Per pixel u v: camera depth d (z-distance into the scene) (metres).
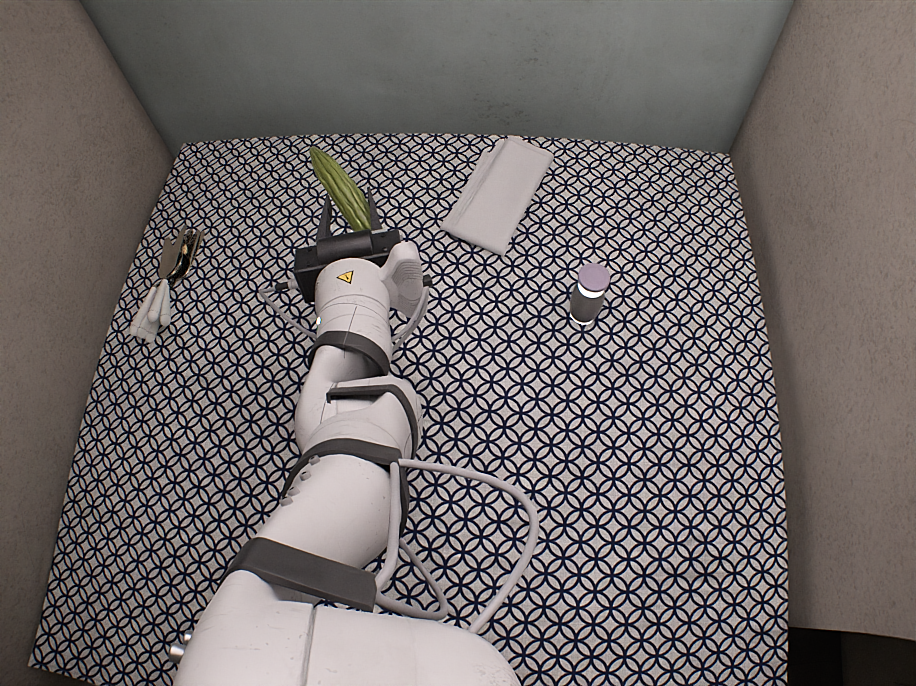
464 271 1.009
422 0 0.937
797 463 0.848
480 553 0.801
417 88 1.147
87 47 0.940
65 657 0.724
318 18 0.978
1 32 0.737
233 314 0.993
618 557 0.788
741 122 1.123
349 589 0.182
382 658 0.137
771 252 0.999
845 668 1.228
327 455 0.300
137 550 0.809
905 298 0.581
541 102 1.157
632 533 0.802
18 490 0.854
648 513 0.813
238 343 0.967
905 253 0.580
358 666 0.133
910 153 0.558
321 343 0.468
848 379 0.713
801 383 0.862
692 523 0.801
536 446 0.868
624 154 1.118
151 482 0.860
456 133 1.268
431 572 0.792
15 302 0.850
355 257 0.559
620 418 0.880
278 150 1.168
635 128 1.194
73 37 0.893
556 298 0.978
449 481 0.850
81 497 0.848
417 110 1.208
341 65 1.093
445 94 1.159
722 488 0.821
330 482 0.267
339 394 0.419
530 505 0.268
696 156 1.113
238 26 0.988
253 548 0.185
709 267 0.993
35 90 0.825
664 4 0.885
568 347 0.937
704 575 0.765
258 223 1.081
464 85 1.131
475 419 0.891
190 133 1.287
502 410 0.895
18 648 0.822
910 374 0.565
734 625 0.727
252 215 1.091
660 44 0.972
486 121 1.225
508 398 0.904
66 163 0.951
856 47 0.649
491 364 0.930
